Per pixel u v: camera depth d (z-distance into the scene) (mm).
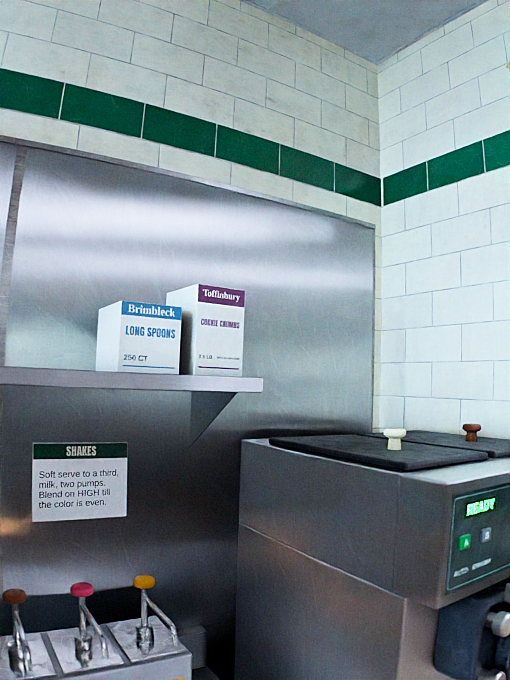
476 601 709
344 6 1349
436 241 1402
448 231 1367
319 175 1462
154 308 943
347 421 1474
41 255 1037
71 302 1069
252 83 1352
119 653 867
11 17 1000
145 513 1134
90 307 1091
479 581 716
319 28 1463
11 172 1004
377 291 1567
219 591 1224
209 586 1210
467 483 700
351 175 1532
